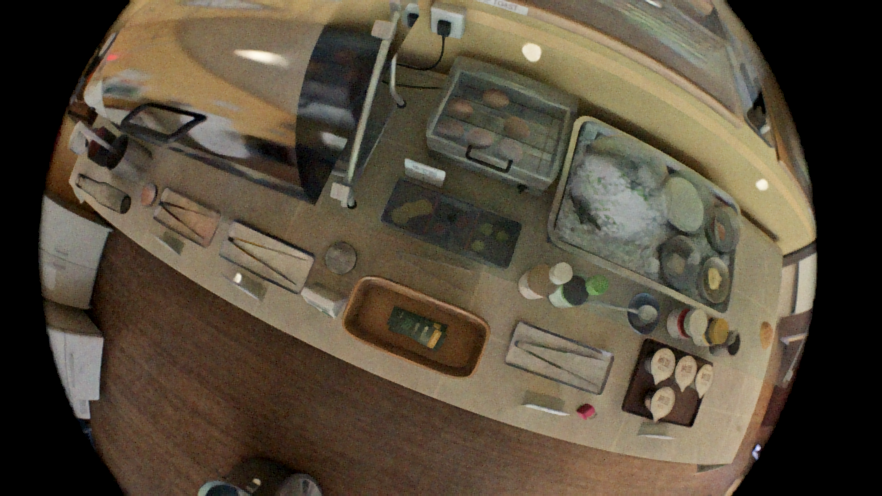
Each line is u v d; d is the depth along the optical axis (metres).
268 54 0.340
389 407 1.377
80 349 1.142
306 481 1.205
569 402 0.642
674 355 0.648
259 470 1.180
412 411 1.372
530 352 0.640
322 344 0.675
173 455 1.305
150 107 0.420
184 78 0.373
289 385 1.397
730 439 0.589
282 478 1.218
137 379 1.388
